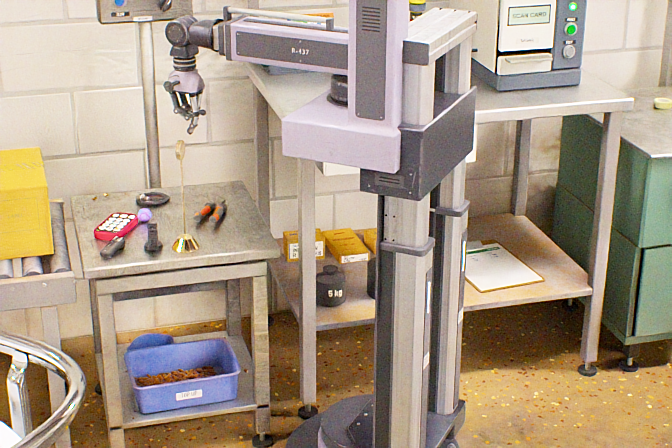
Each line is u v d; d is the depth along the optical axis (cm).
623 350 362.8
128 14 316.6
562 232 387.3
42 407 341.5
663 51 387.9
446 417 309.4
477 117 313.0
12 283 280.6
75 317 377.1
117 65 349.8
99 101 352.2
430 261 271.3
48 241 291.5
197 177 370.4
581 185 370.3
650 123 351.3
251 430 331.1
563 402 345.7
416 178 257.1
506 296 343.5
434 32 255.7
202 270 297.7
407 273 269.3
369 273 339.4
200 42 286.4
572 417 338.2
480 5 332.5
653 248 340.5
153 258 291.7
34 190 285.5
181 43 288.7
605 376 359.6
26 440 118.0
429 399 310.8
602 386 354.2
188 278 297.5
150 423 310.7
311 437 319.8
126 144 359.7
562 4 323.8
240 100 364.7
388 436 288.5
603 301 363.8
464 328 387.6
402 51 250.0
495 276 354.9
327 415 312.9
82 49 345.0
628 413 340.4
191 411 314.5
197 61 356.0
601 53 393.9
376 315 275.5
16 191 284.3
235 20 281.7
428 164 259.7
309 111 267.2
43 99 347.5
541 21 323.9
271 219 383.2
